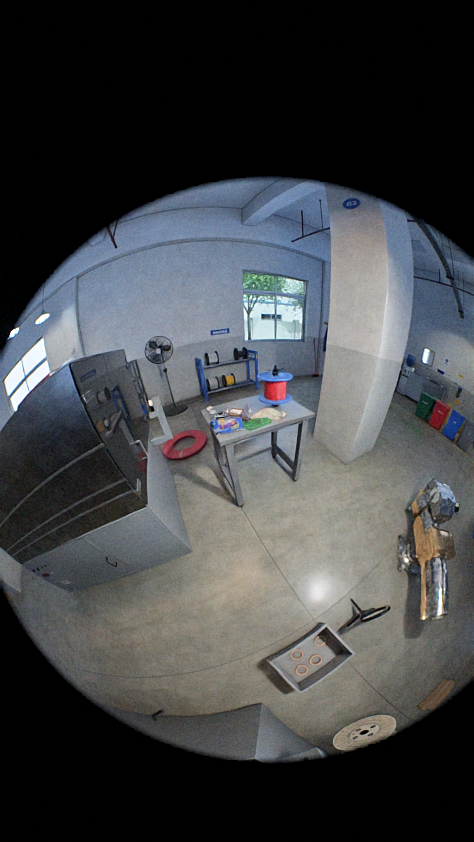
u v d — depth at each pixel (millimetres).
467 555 873
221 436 973
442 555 679
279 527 1357
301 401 3116
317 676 482
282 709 328
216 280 1919
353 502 1509
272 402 1146
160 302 1750
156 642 622
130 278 1018
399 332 934
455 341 1929
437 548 697
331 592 967
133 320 1700
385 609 588
